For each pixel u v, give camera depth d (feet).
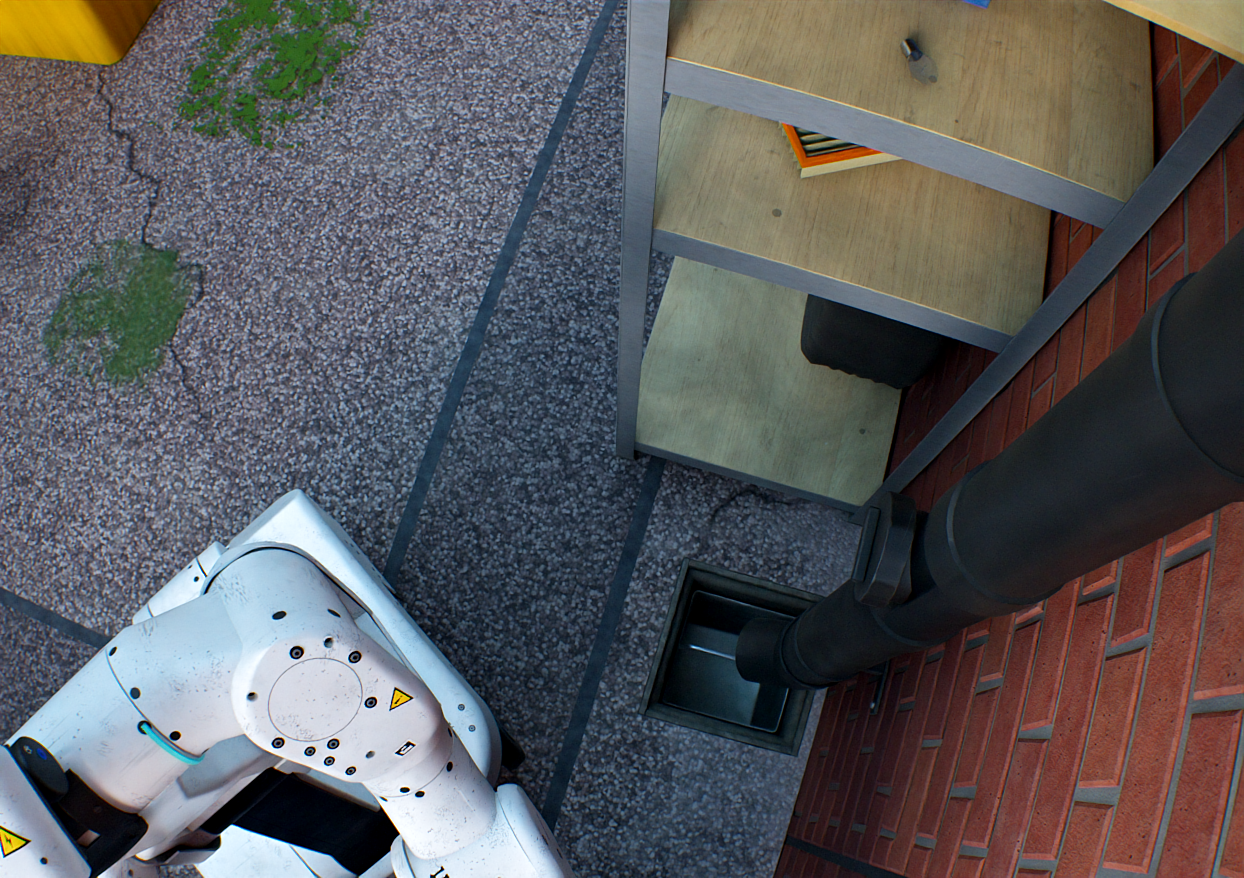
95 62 7.281
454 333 6.570
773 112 2.792
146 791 2.002
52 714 1.952
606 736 5.841
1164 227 2.564
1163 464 1.503
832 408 6.095
